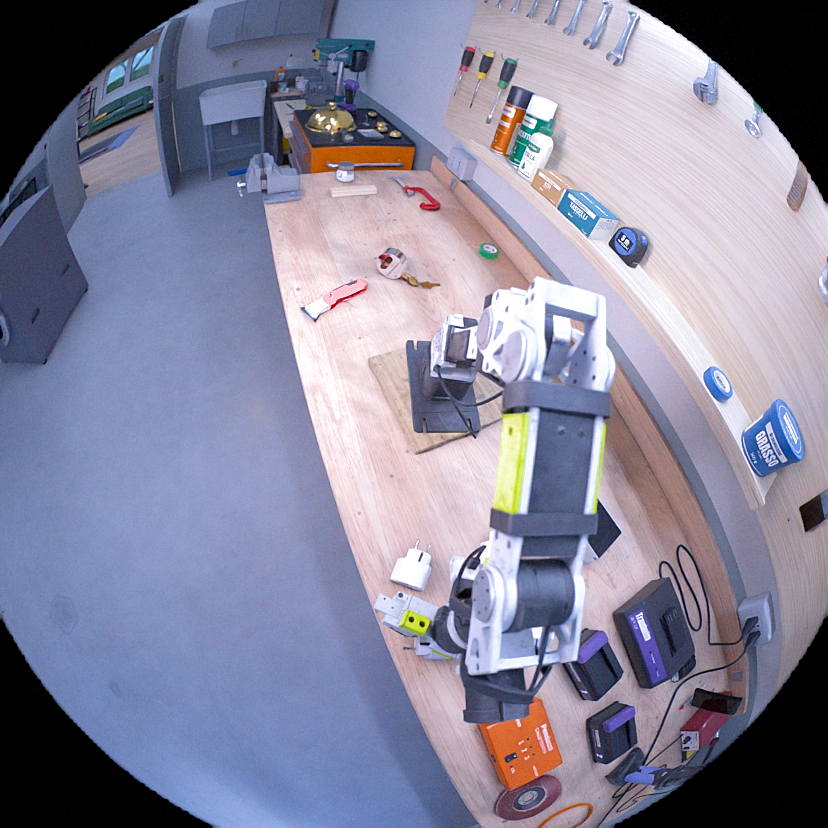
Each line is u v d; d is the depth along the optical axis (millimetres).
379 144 1228
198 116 2224
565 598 225
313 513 1386
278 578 1226
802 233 244
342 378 673
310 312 725
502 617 219
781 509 388
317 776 826
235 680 982
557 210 612
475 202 1067
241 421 1521
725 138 302
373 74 1465
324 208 974
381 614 477
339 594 1244
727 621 497
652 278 584
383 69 1347
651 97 393
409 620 367
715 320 480
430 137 1208
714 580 549
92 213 2177
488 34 651
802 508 325
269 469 1440
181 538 1208
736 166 316
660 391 667
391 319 775
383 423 641
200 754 745
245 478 1397
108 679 783
